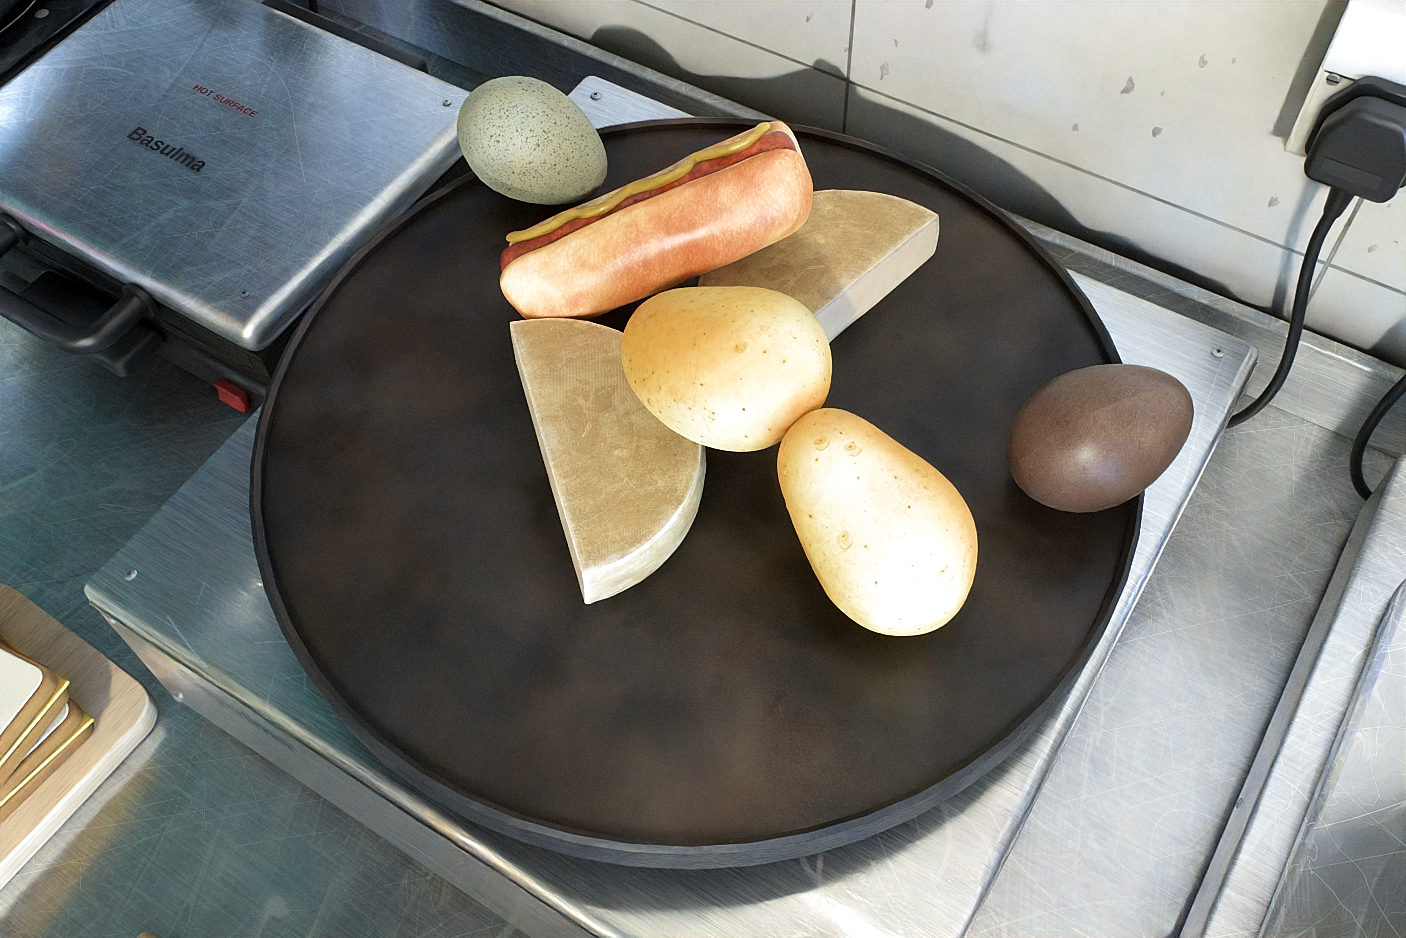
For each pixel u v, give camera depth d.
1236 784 0.673
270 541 0.579
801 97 0.861
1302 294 0.683
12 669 0.657
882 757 0.515
